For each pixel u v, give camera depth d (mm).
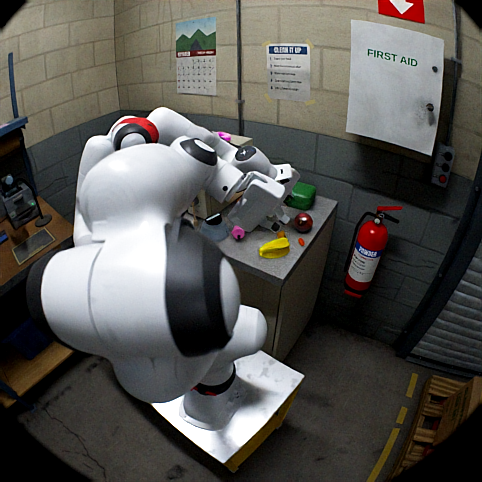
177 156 333
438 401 1055
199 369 284
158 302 187
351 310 1601
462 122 788
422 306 1267
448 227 1021
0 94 1045
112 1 1415
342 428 1101
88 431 1014
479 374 1075
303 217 1088
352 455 932
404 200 1116
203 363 298
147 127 685
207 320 187
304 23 970
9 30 864
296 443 1061
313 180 1353
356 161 1176
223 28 1184
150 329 185
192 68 1408
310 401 1286
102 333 186
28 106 1275
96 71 1627
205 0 1133
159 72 1555
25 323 1101
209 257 211
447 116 822
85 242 710
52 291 192
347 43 923
